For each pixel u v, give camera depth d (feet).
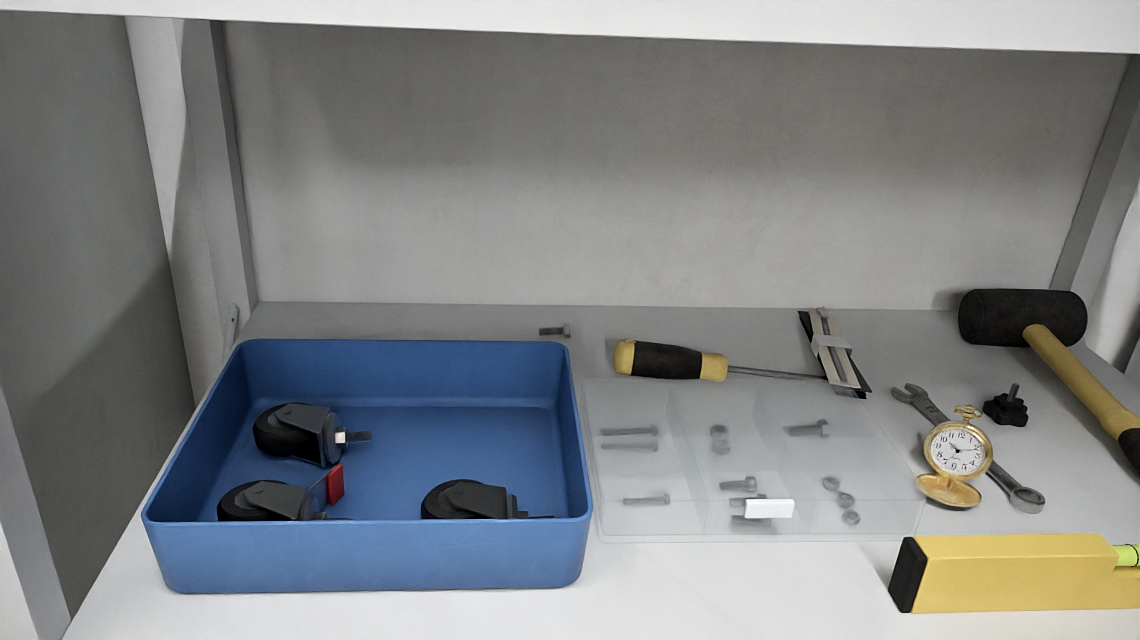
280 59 2.465
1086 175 2.802
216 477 1.928
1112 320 3.070
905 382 2.520
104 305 2.271
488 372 2.252
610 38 2.498
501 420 2.215
